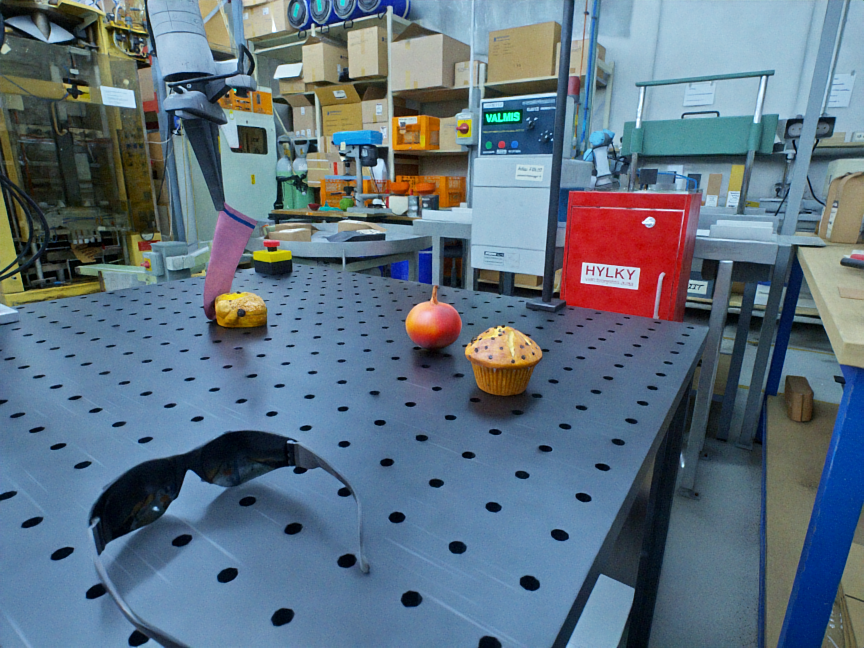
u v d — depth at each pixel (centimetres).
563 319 86.1
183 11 68.5
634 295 136.9
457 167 515.8
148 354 66.9
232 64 73.5
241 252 83.3
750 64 362.3
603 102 421.0
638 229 132.5
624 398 54.9
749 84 365.2
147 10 72.4
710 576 133.2
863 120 335.3
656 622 119.1
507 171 170.6
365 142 364.6
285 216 465.8
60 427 47.2
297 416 49.9
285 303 95.0
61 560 30.9
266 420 49.0
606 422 49.4
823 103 344.0
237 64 72.0
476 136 213.5
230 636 25.9
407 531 33.8
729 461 188.5
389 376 60.3
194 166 524.7
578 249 142.7
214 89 72.5
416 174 534.3
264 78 644.3
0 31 68.2
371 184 484.7
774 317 183.6
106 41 395.9
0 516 34.8
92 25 391.4
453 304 95.7
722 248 145.4
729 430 212.1
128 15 397.1
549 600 28.3
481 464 41.8
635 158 216.5
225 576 30.5
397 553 31.8
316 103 532.5
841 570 63.1
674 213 126.8
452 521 34.8
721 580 131.9
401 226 279.5
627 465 41.9
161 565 30.6
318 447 44.2
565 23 80.4
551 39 386.3
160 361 64.4
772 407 184.4
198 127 71.2
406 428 47.7
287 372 61.2
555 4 427.3
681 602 124.9
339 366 63.4
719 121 199.6
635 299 137.0
